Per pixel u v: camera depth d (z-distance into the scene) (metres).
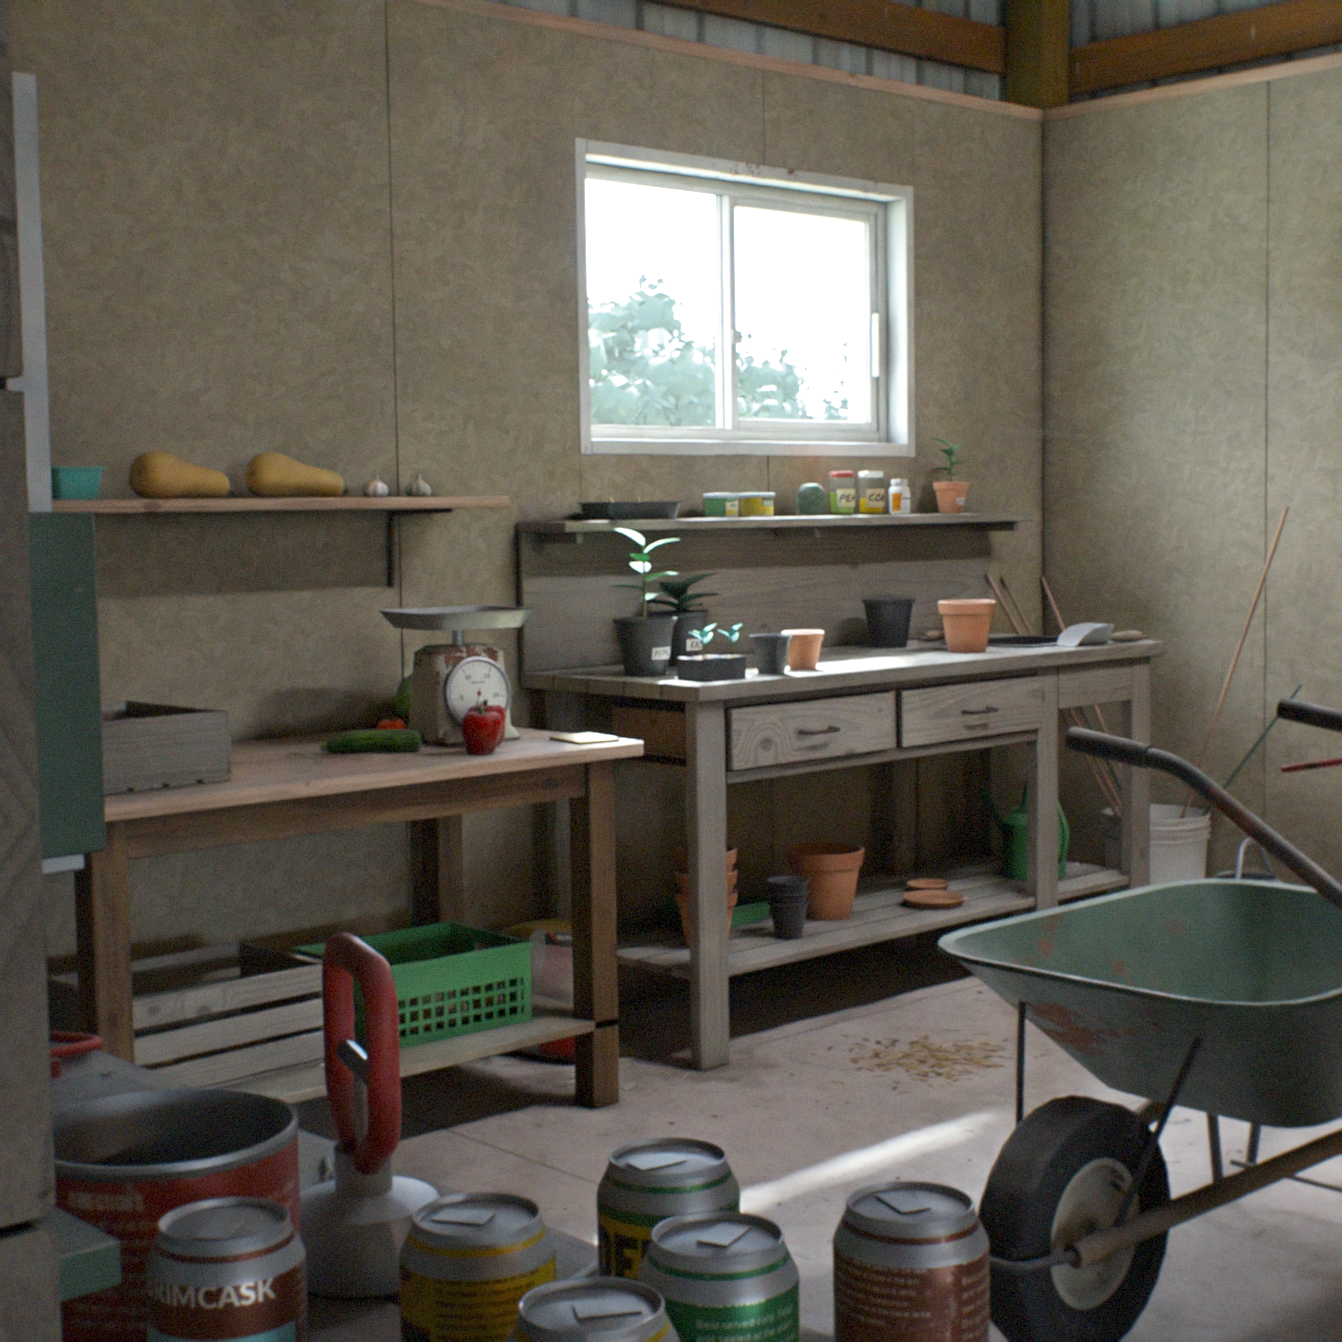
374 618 4.692
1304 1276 3.337
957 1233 0.847
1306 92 5.623
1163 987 3.582
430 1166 3.972
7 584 0.438
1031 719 5.346
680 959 4.756
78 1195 0.942
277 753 4.206
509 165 4.896
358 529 4.651
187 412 4.344
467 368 4.839
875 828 5.902
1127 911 3.602
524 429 4.963
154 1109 1.062
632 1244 0.911
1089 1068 3.292
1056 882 5.481
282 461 4.315
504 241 4.896
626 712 4.897
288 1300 0.847
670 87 5.235
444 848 4.703
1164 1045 3.032
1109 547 6.195
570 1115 4.293
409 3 4.680
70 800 0.680
